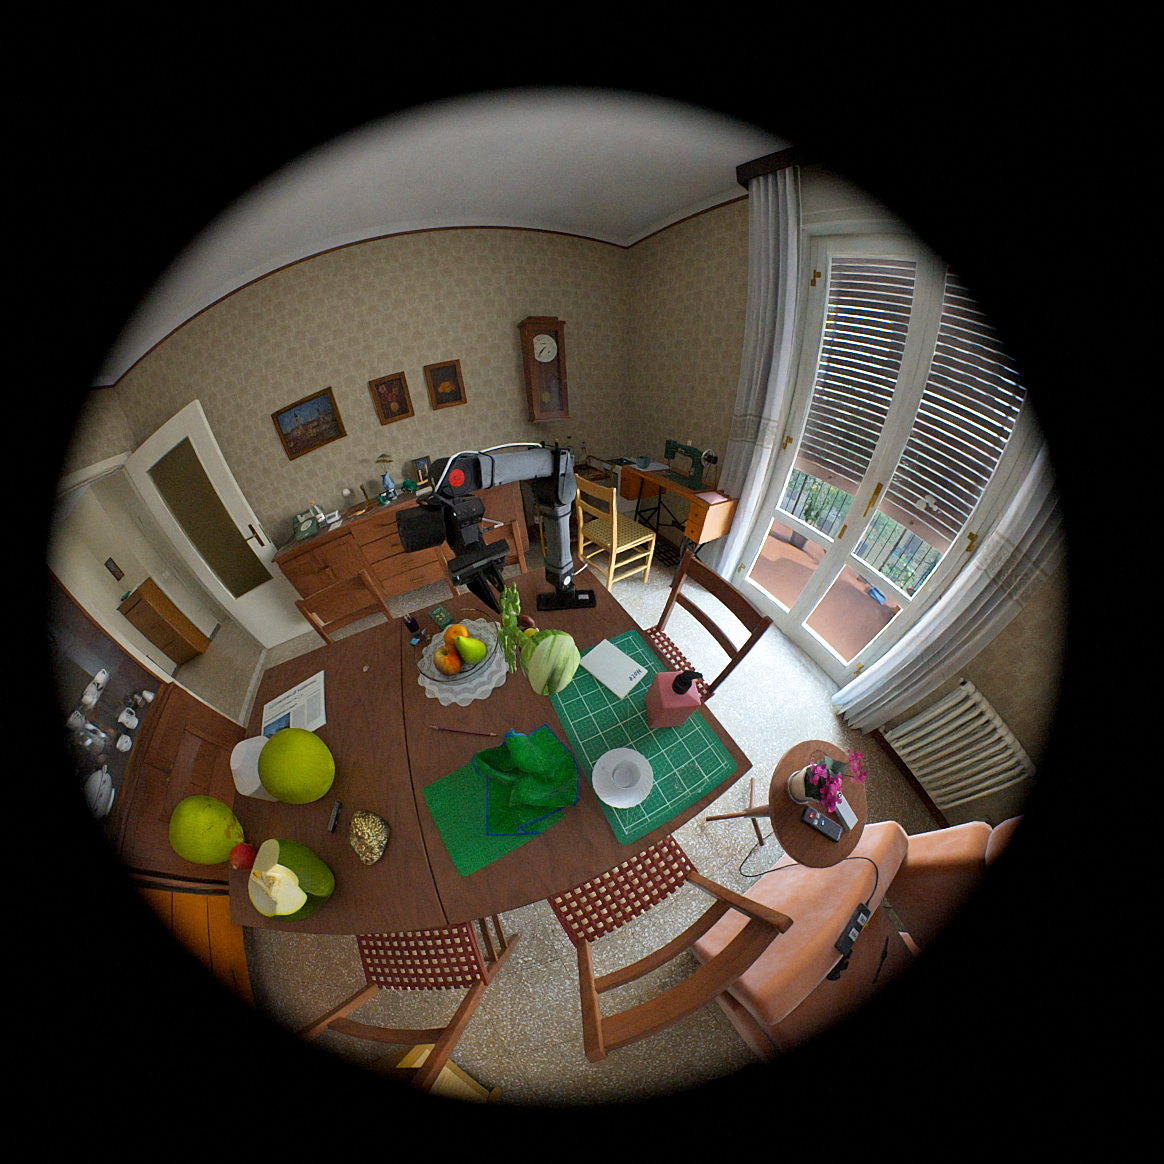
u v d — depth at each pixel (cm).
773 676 129.0
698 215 47.7
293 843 22.9
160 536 105.4
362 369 108.7
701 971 13.8
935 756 38.8
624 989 32.9
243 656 160.4
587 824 38.2
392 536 154.9
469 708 57.4
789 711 111.1
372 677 63.9
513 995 32.3
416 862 31.7
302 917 13.3
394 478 168.0
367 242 50.3
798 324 58.4
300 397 97.8
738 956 13.0
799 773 46.6
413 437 155.8
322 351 87.0
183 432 48.6
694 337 113.8
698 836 78.0
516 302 117.1
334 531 131.5
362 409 125.9
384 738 51.0
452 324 114.0
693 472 148.5
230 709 116.7
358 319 85.1
